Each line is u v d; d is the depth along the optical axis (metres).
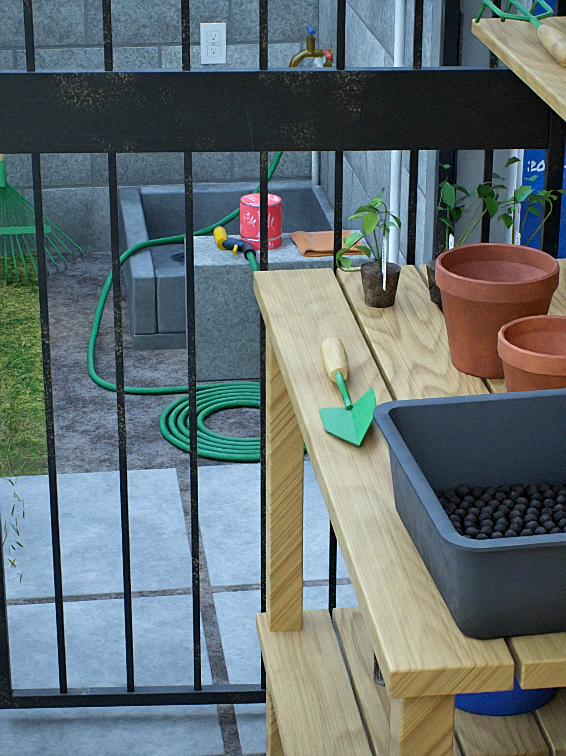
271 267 4.265
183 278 4.480
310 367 2.228
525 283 2.125
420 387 2.172
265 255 2.715
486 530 1.796
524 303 2.140
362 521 1.850
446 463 1.874
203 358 4.332
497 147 2.660
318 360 2.250
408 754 1.650
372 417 2.027
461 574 1.604
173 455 3.975
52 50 4.997
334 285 2.501
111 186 2.663
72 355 4.509
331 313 2.401
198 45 5.047
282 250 4.334
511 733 2.466
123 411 2.804
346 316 2.391
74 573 3.479
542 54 2.257
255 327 4.318
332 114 2.630
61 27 4.976
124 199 5.042
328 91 2.616
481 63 3.549
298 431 2.586
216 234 4.364
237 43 5.060
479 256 2.256
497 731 2.470
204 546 3.582
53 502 2.860
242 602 3.379
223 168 5.192
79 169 5.138
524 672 1.608
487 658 1.608
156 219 5.144
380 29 4.130
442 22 3.492
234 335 4.319
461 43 3.489
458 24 3.481
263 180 2.669
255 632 3.280
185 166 2.656
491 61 2.614
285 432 2.584
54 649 3.224
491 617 1.622
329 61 4.557
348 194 4.691
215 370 4.348
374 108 2.629
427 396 2.147
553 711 2.515
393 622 1.665
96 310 4.517
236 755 2.931
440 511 1.631
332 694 2.553
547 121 2.648
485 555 1.586
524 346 2.068
